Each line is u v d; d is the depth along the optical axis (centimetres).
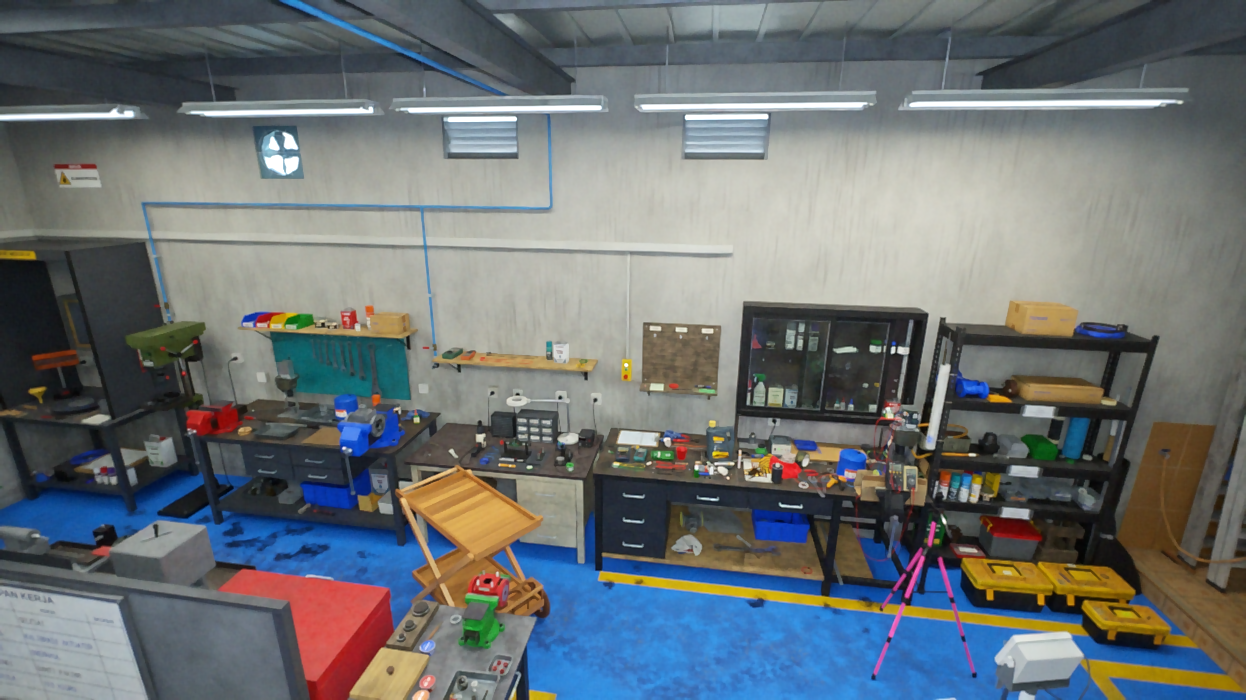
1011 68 307.0
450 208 416.4
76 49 337.0
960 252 369.9
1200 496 380.9
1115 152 339.7
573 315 425.5
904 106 278.0
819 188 372.3
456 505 341.4
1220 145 330.1
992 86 327.2
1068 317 345.5
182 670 193.8
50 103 443.6
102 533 264.7
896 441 333.6
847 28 289.5
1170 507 395.4
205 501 474.2
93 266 426.6
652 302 412.8
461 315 440.2
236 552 416.0
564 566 404.9
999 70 319.9
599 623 352.4
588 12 267.1
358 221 431.0
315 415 459.0
